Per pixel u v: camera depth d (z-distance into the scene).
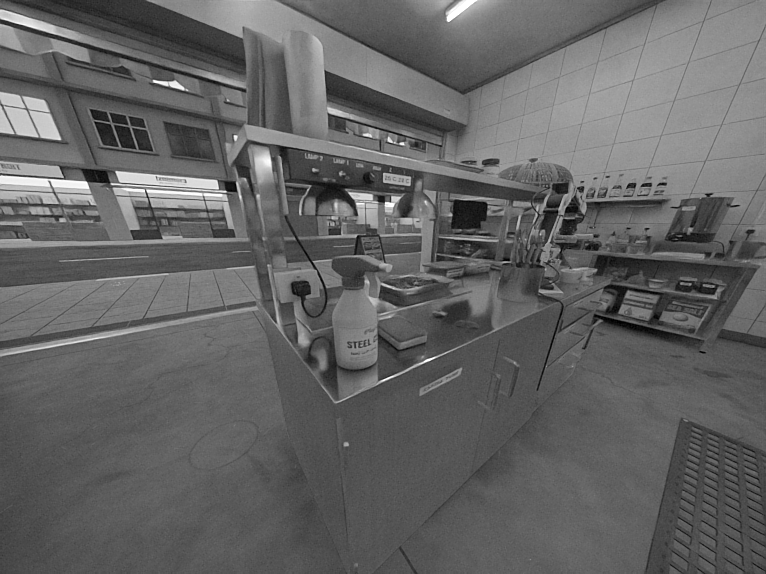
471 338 0.492
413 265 5.148
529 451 0.974
